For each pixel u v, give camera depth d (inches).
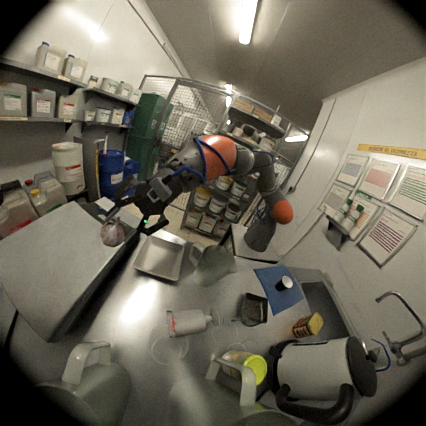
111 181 39.46
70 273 2.80
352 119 21.13
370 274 9.55
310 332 5.58
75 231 5.20
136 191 7.06
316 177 40.52
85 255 4.68
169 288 9.40
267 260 30.57
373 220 13.48
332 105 31.42
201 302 9.44
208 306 9.26
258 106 93.02
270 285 14.64
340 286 15.06
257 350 5.26
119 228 6.29
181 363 3.02
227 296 11.22
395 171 8.33
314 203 38.03
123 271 8.01
